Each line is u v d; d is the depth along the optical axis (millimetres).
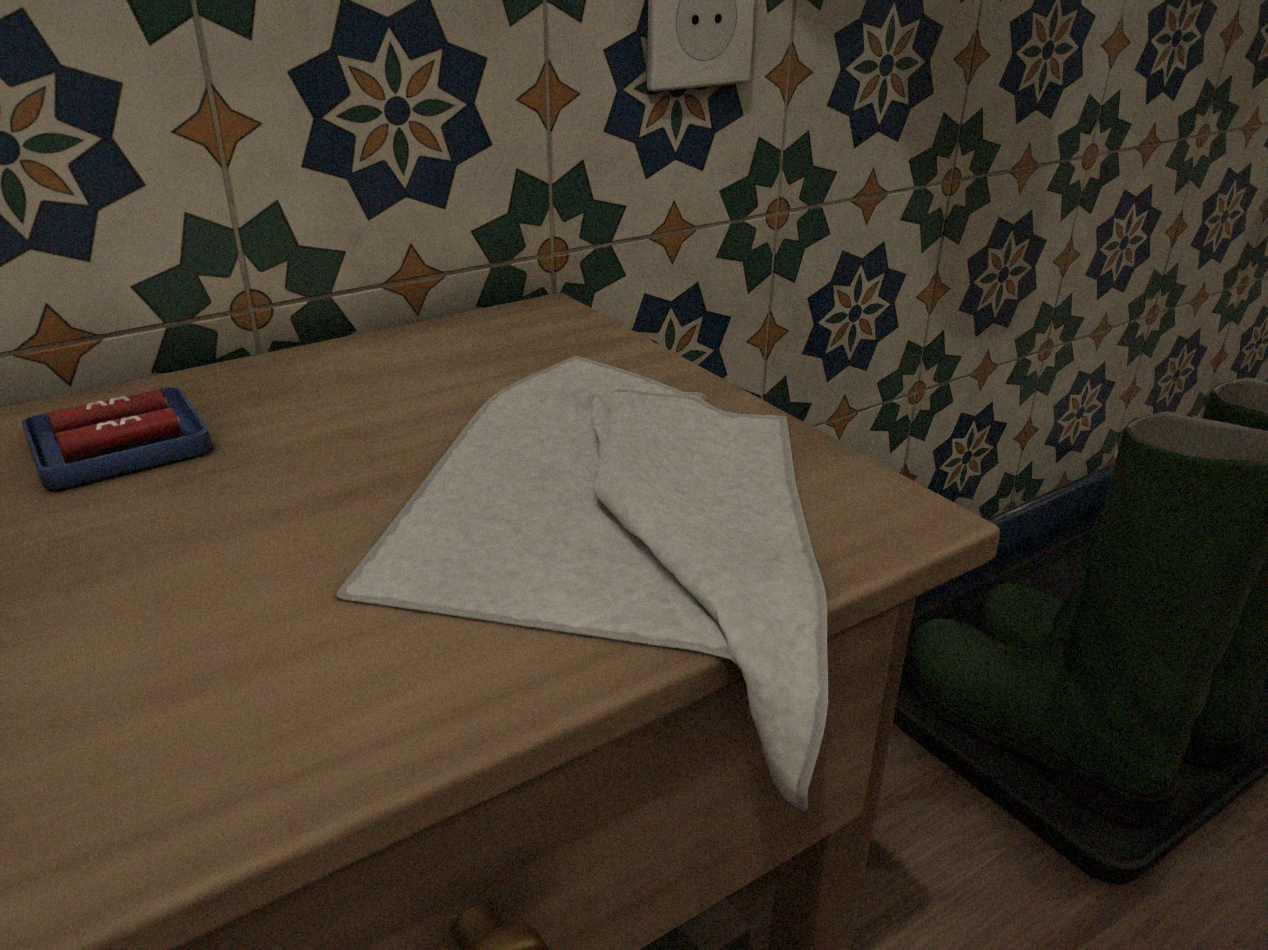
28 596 367
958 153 859
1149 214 1071
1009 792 861
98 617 356
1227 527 706
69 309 521
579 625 353
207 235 544
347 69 549
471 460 458
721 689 368
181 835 273
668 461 444
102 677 329
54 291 513
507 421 494
